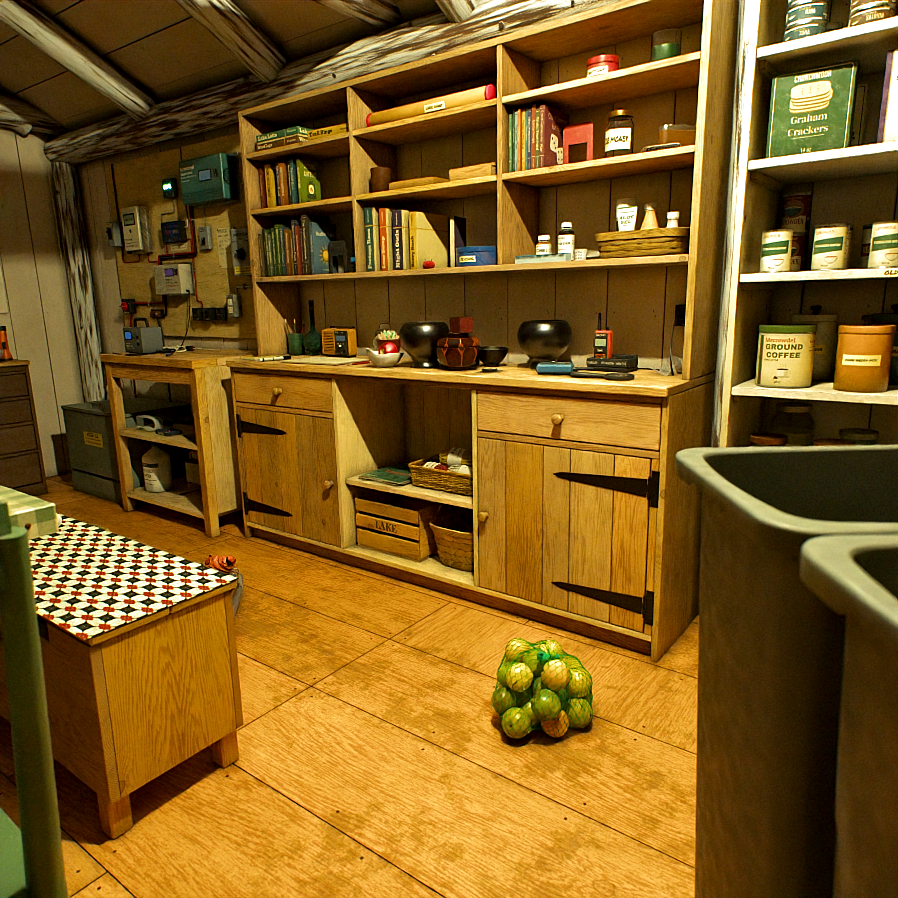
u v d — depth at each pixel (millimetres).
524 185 2279
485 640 2134
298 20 2668
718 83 1829
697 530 2157
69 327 4289
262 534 3081
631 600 1993
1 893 717
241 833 1390
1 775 1583
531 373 2177
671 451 1878
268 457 2902
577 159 2261
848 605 403
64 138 3918
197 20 2613
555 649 1754
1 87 3772
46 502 1055
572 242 2219
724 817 684
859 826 441
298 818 1426
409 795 1482
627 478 1929
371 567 2686
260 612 2362
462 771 1552
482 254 2316
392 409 2850
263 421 2877
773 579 556
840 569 425
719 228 1981
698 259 1870
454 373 2228
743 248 1703
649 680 1897
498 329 2566
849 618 448
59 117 3923
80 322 4242
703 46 1754
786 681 557
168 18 2858
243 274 3236
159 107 3343
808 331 1685
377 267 2597
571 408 1996
